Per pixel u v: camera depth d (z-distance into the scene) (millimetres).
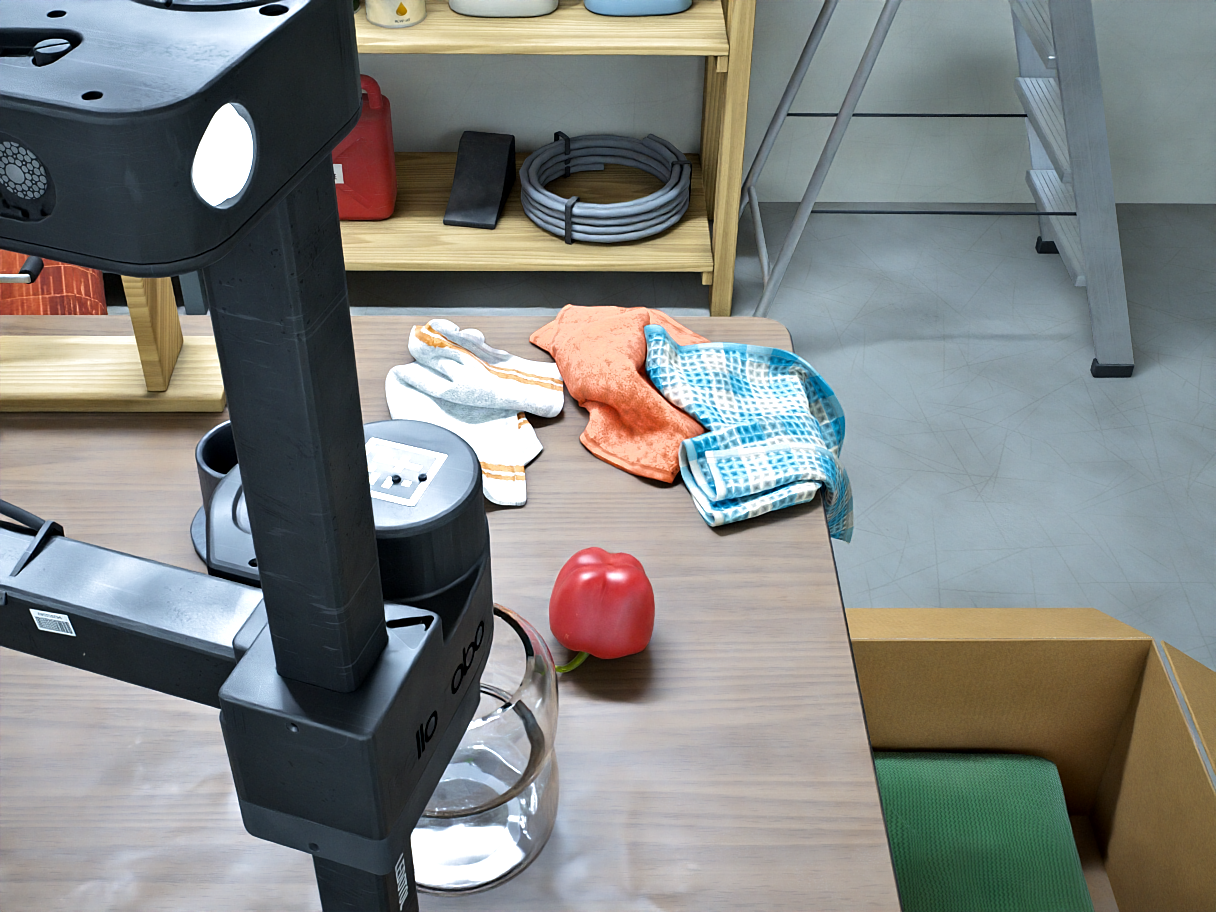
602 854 1000
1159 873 1695
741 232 3036
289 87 426
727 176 2606
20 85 385
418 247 2747
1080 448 2516
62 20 416
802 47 2913
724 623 1166
